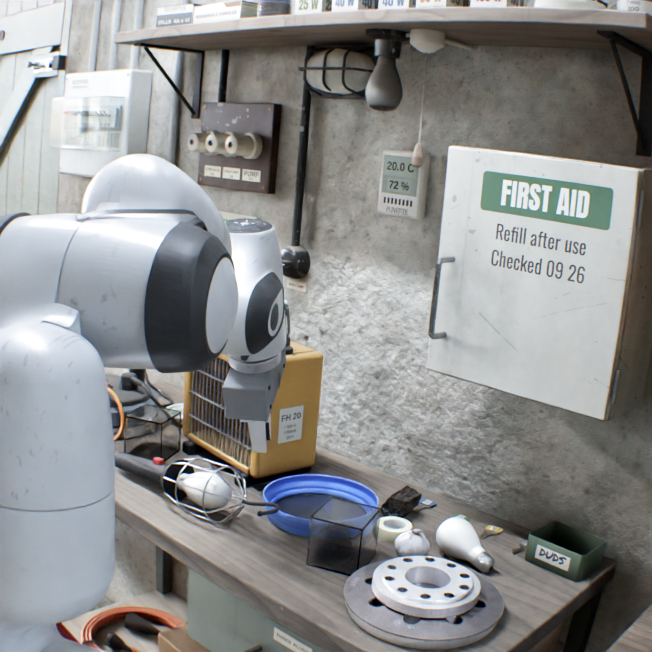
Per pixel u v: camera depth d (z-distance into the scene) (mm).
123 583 2179
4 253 559
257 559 1126
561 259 1053
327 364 1554
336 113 1473
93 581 522
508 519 1309
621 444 1159
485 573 1127
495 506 1325
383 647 930
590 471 1198
